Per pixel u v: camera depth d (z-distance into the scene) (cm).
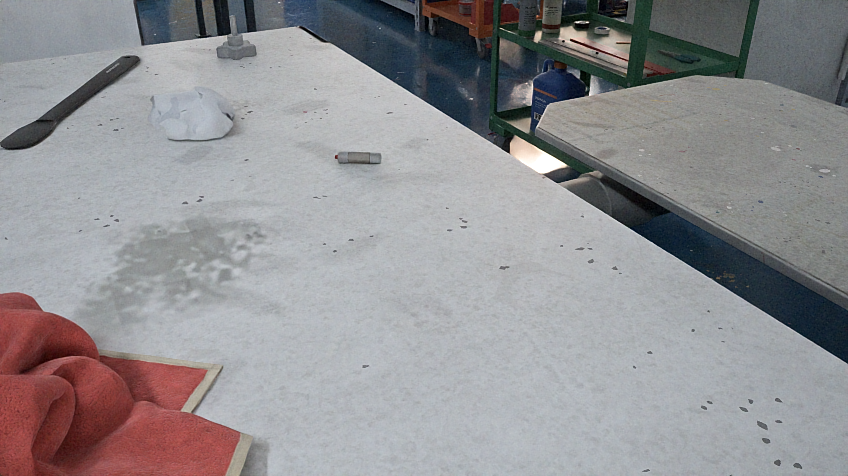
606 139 103.7
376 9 563.4
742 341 44.0
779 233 80.1
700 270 237.4
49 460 34.2
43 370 36.8
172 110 72.3
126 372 41.6
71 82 88.5
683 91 121.4
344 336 44.7
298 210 59.1
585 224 56.7
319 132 73.8
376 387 40.7
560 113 112.9
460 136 72.5
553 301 47.8
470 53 456.8
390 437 37.4
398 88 85.5
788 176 92.7
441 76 416.9
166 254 53.2
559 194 61.3
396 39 487.0
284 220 57.7
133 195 61.8
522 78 412.5
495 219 57.5
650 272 50.7
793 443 36.8
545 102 283.8
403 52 460.0
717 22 268.3
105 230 56.5
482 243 54.3
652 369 41.8
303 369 42.1
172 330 45.4
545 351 43.3
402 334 44.9
